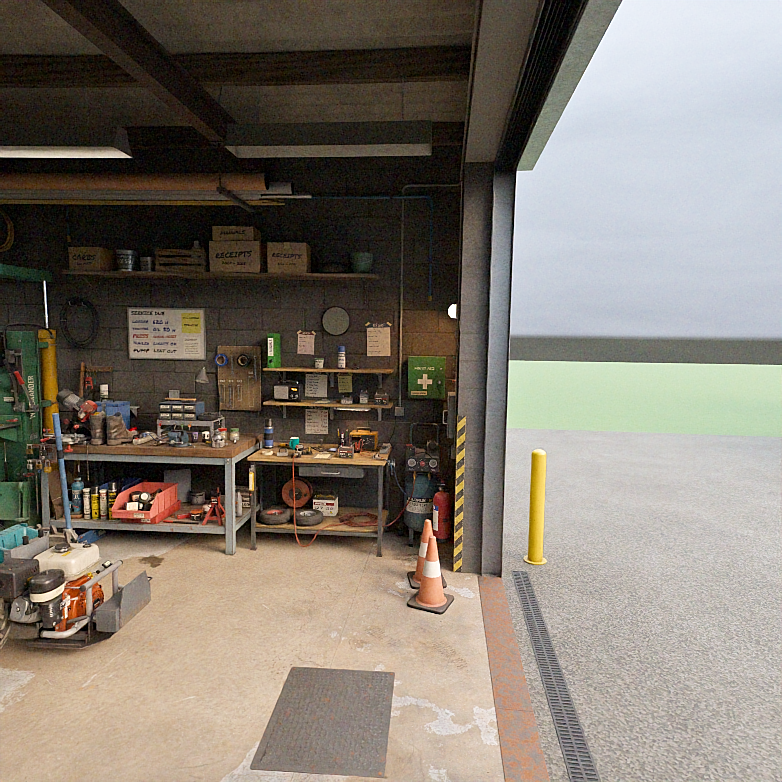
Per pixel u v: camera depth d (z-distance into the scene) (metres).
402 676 2.964
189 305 5.121
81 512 4.746
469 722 2.631
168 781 2.286
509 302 4.025
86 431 4.716
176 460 4.485
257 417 5.169
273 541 4.816
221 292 5.080
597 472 7.441
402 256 4.867
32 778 2.311
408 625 3.471
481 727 2.601
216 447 4.502
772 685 2.989
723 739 2.583
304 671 2.994
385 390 5.021
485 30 2.263
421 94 3.890
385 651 3.189
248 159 4.322
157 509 4.574
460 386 4.102
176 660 3.091
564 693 2.857
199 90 3.440
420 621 3.521
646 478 7.178
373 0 2.843
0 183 3.985
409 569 4.283
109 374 5.262
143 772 2.331
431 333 4.935
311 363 5.063
